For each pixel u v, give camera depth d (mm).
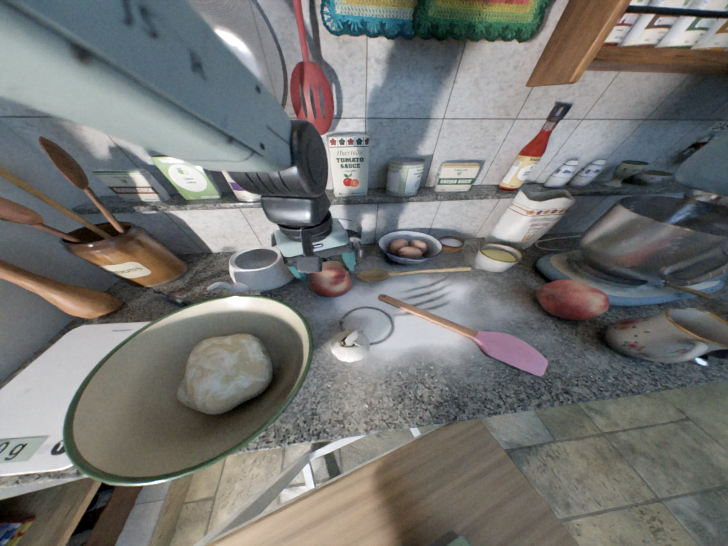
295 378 227
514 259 461
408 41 290
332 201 423
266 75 302
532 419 922
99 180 398
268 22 224
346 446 844
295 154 149
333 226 273
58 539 445
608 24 242
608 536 673
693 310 271
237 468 791
